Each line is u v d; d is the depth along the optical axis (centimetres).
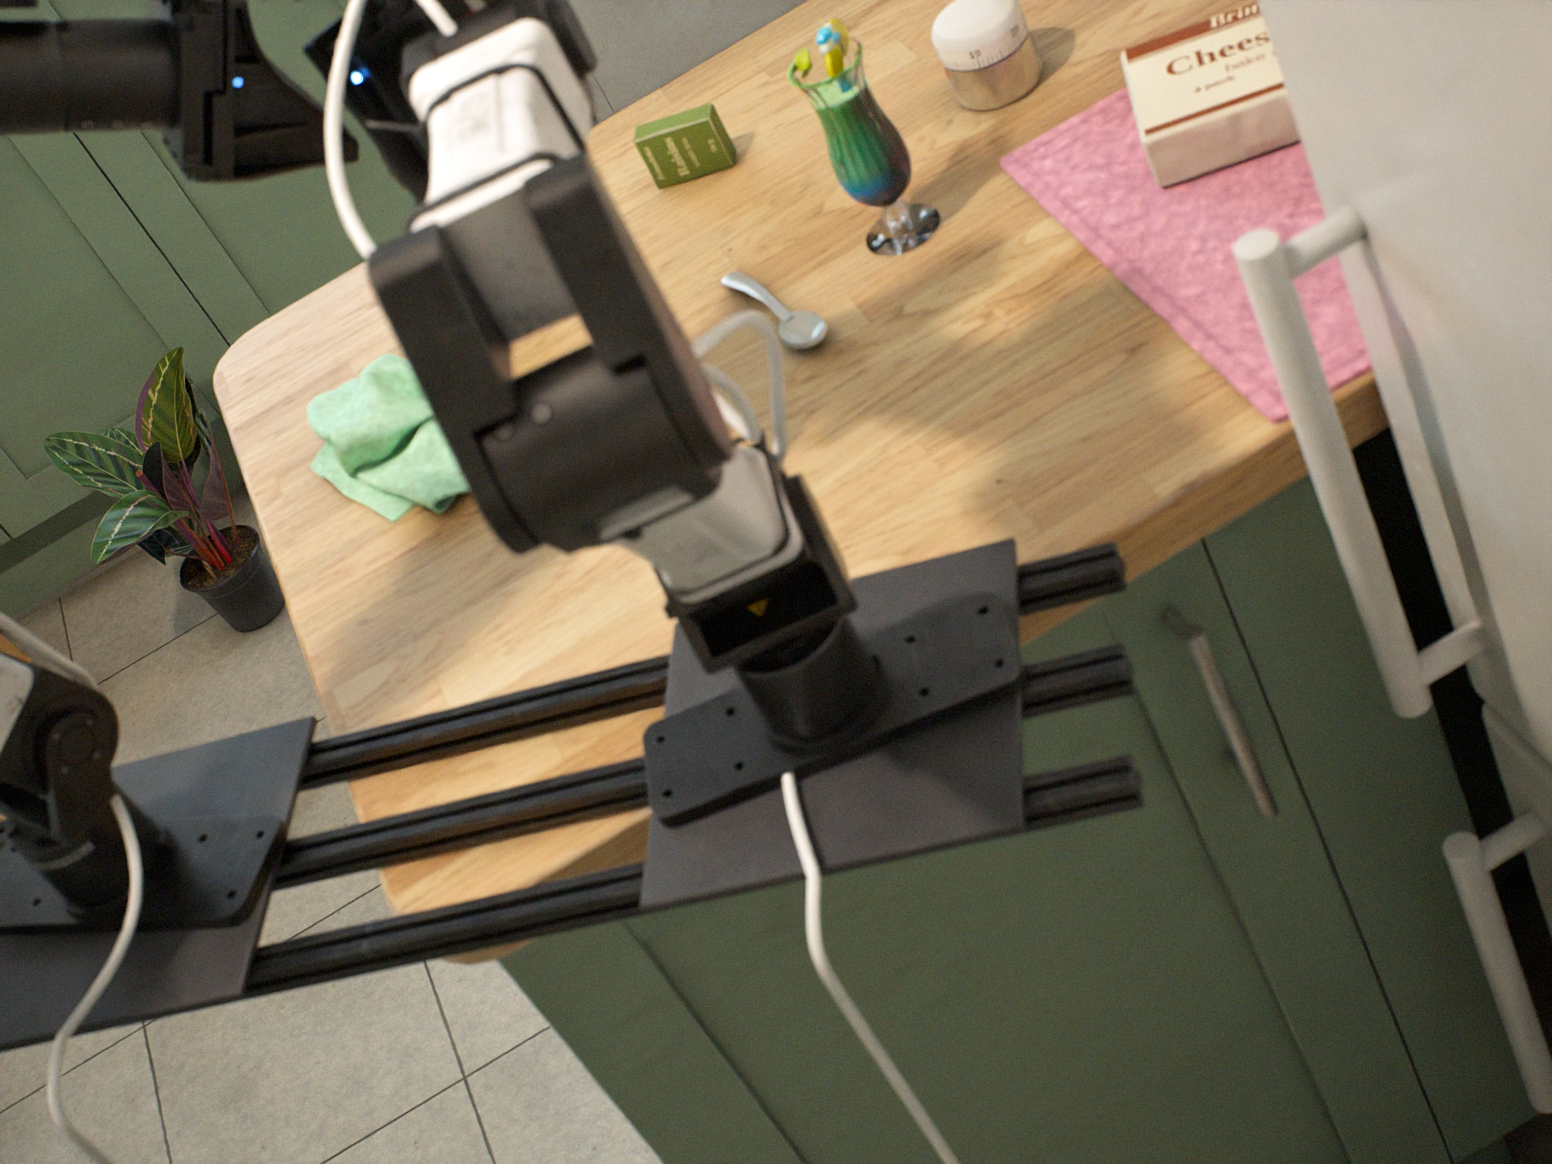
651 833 117.4
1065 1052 151.5
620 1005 133.8
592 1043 134.7
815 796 114.7
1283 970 153.5
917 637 118.3
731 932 134.9
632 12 360.5
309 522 154.4
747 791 116.0
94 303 307.5
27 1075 266.1
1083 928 145.5
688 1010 136.0
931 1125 116.4
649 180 168.2
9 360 307.6
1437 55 91.3
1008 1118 153.1
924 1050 146.5
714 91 173.5
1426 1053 164.6
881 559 129.2
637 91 367.9
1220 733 139.2
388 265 83.8
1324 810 146.6
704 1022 138.2
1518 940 202.3
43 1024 125.5
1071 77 155.7
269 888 126.3
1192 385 129.2
